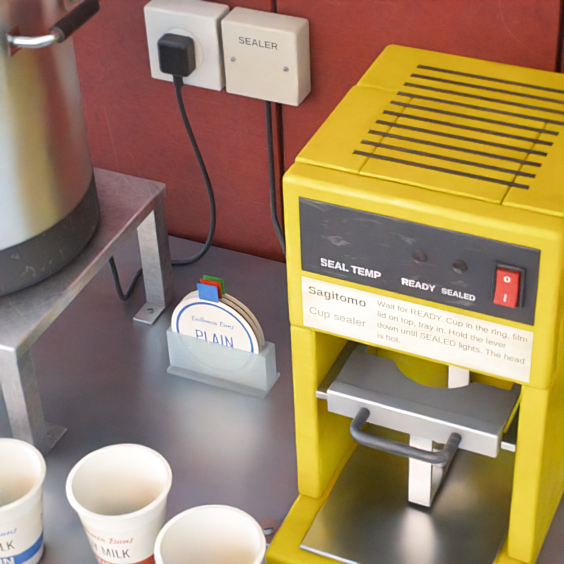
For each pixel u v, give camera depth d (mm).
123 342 1470
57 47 1220
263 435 1349
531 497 1129
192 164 1572
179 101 1455
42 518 1213
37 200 1259
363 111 1107
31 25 1174
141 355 1452
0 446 1216
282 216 1562
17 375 1258
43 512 1280
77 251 1331
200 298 1361
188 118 1535
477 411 1124
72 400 1401
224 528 1150
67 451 1343
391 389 1149
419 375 1306
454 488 1246
